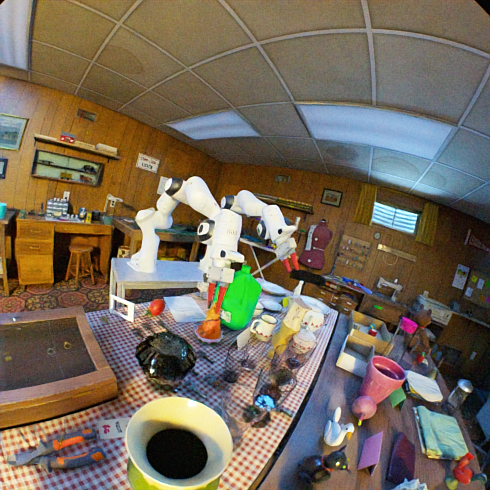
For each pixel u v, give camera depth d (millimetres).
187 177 3199
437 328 1495
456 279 1590
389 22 307
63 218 1572
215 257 621
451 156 885
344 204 2516
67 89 1187
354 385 521
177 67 1029
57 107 1247
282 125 1674
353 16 366
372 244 2306
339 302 2179
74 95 1333
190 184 842
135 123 2120
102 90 1324
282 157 2585
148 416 149
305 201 2843
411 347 807
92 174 1848
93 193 2032
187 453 202
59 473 97
